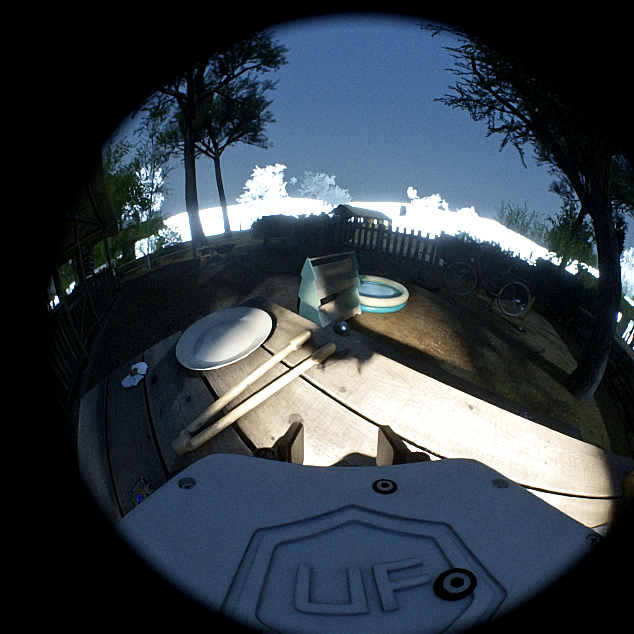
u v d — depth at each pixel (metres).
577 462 0.125
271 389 0.255
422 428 0.242
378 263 4.509
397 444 0.085
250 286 2.542
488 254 3.523
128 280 3.052
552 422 0.493
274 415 0.234
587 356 0.928
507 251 3.349
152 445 0.120
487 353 1.667
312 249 5.660
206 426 0.188
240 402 0.239
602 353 0.735
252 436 0.199
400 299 2.143
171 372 0.243
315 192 25.054
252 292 2.363
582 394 0.991
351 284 1.771
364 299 2.030
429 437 0.229
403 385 0.313
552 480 0.124
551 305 3.036
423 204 38.313
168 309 1.750
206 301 2.033
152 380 0.210
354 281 1.795
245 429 0.204
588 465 0.104
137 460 0.085
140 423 0.133
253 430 0.207
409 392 0.301
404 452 0.080
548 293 2.952
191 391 0.227
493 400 0.636
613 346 1.107
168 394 0.203
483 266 3.759
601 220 0.457
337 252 5.378
